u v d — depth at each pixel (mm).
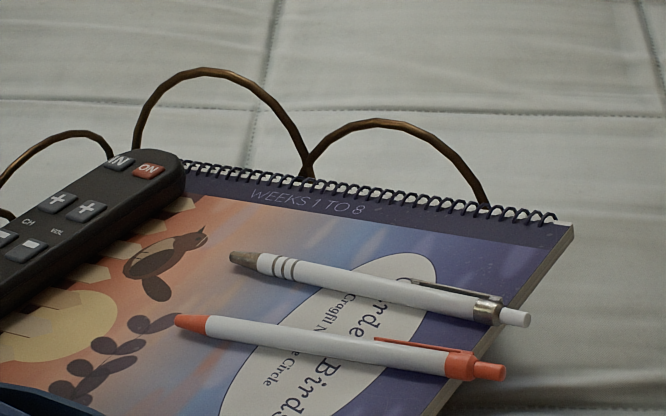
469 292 562
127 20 912
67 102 835
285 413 527
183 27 905
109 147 746
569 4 924
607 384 625
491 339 556
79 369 577
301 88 848
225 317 574
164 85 731
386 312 573
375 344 539
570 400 620
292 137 701
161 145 794
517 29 893
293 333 555
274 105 701
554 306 667
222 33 901
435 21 901
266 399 537
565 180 755
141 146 793
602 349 644
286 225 647
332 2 930
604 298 673
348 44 884
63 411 513
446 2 921
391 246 615
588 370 633
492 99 831
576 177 759
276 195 674
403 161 771
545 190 746
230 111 828
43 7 929
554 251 595
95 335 597
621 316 662
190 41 890
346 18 910
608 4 929
